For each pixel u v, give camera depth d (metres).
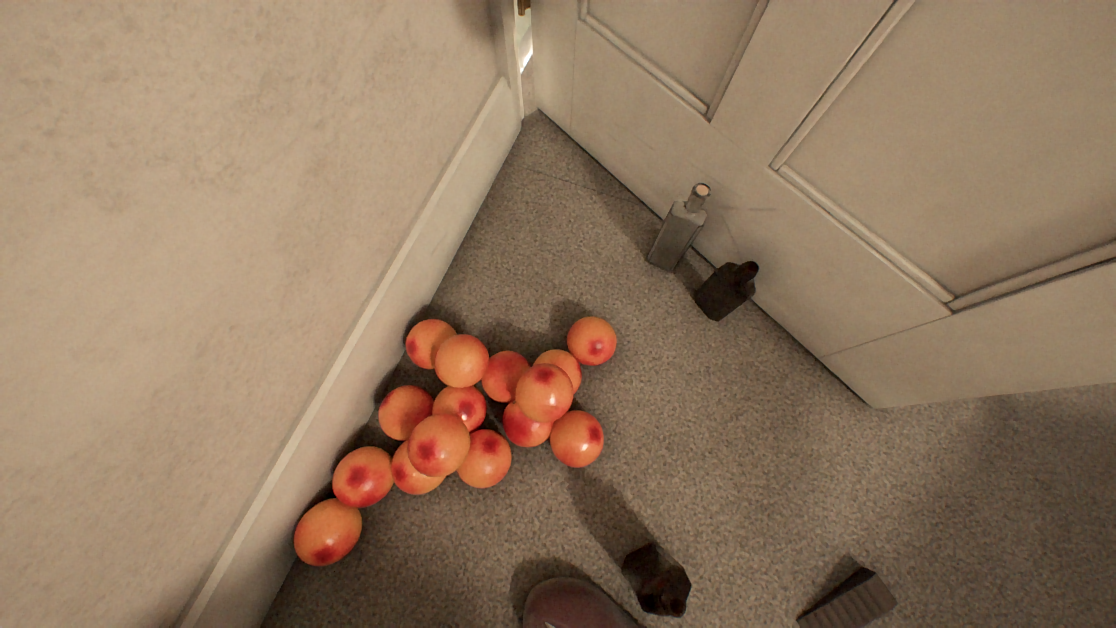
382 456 0.535
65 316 0.232
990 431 0.616
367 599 0.520
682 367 0.639
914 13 0.307
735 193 0.549
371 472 0.512
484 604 0.522
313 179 0.370
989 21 0.280
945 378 0.480
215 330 0.327
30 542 0.254
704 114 0.510
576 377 0.570
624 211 0.739
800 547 0.554
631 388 0.625
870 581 0.518
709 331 0.661
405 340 0.627
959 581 0.545
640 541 0.552
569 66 0.648
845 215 0.452
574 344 0.588
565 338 0.651
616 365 0.637
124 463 0.293
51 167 0.206
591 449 0.531
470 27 0.534
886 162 0.389
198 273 0.298
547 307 0.669
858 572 0.540
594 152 0.755
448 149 0.588
